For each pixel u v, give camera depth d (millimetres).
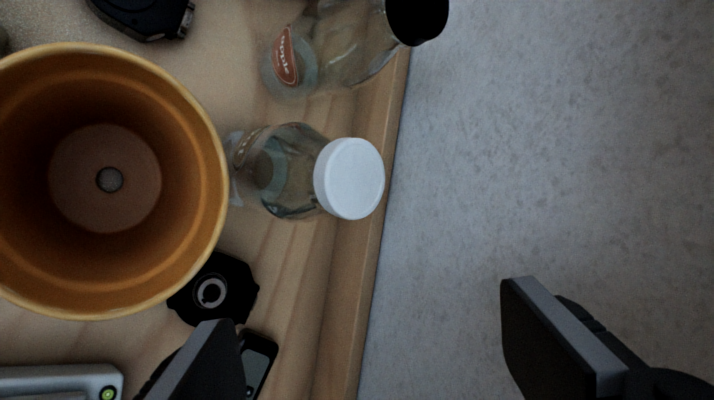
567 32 267
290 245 427
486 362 289
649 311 208
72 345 325
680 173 205
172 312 366
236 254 395
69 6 303
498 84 311
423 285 354
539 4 289
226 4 367
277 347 411
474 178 320
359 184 232
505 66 308
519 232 279
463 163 332
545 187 267
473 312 304
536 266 265
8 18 285
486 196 307
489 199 305
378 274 412
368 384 403
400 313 375
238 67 378
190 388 73
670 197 207
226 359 91
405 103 410
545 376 74
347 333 409
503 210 293
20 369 293
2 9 282
